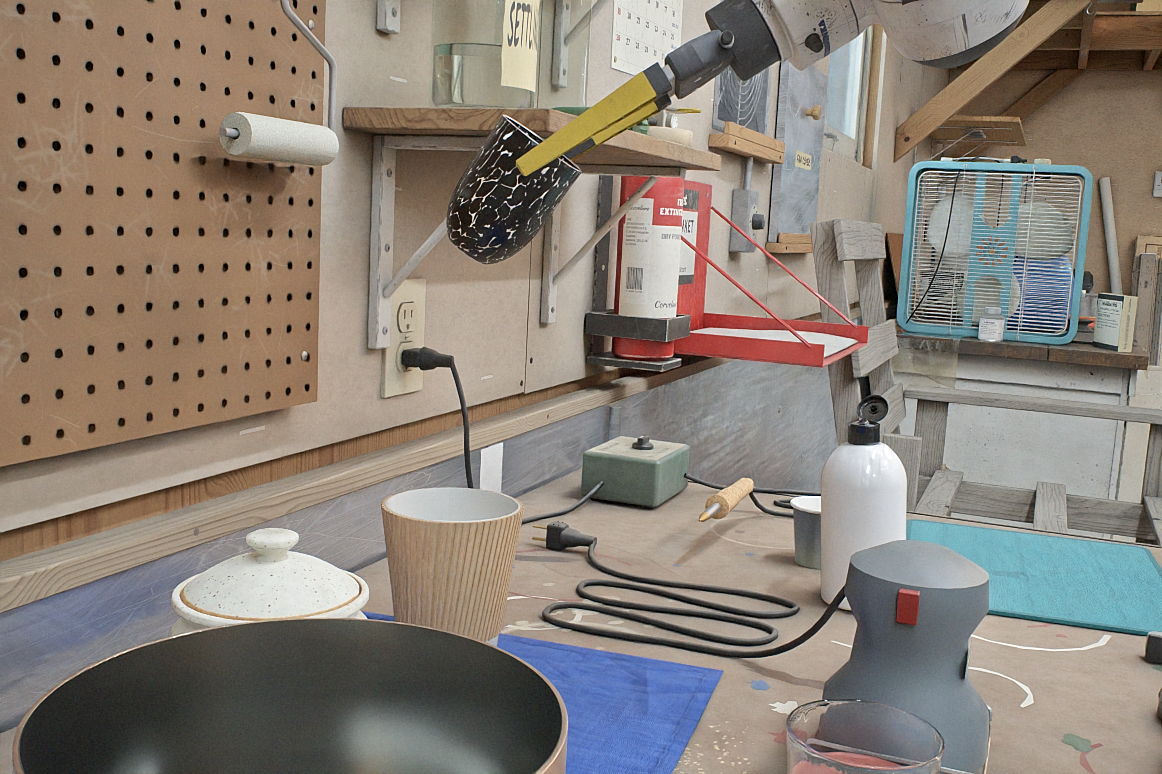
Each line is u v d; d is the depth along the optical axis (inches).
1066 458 138.29
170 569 31.15
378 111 37.69
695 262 77.12
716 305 83.45
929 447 96.34
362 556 40.21
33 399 26.55
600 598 37.45
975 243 141.20
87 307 27.79
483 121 36.22
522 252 52.36
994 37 27.77
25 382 26.29
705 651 33.56
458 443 45.78
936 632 25.21
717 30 30.71
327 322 38.79
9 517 27.36
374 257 40.60
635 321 58.84
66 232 26.94
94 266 27.86
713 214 80.33
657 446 52.87
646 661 32.52
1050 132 214.83
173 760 19.83
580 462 58.58
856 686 26.33
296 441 37.86
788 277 104.99
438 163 44.54
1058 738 28.83
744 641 34.26
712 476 82.91
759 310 95.87
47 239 26.45
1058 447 138.52
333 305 39.01
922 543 26.98
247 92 32.39
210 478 34.81
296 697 20.94
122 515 31.53
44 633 27.25
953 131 187.31
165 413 30.69
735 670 32.37
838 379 79.96
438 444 44.30
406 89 41.84
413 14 41.73
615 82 60.74
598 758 26.43
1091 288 204.55
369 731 21.18
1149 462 89.70
